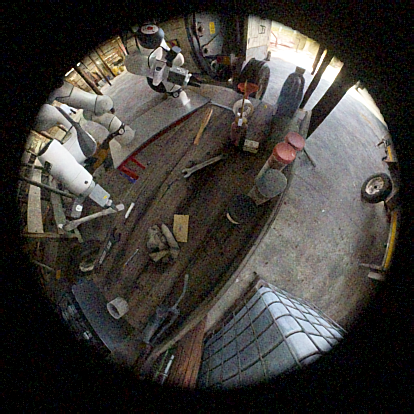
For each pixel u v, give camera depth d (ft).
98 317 1.479
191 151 1.755
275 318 1.559
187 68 2.979
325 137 4.447
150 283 1.380
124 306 1.232
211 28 1.499
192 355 1.015
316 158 4.269
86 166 4.621
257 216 1.426
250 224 1.416
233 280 1.031
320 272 3.200
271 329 1.437
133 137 2.309
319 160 4.228
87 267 3.305
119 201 4.987
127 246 1.543
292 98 1.025
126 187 5.100
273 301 2.088
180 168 1.709
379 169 3.398
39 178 1.933
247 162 1.603
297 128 1.648
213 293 1.126
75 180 0.680
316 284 3.103
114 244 1.576
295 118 1.706
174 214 1.563
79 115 10.895
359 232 3.137
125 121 6.579
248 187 1.521
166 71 0.902
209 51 2.208
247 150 1.617
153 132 2.241
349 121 4.502
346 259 3.033
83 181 0.760
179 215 1.532
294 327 1.169
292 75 0.896
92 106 1.078
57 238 1.582
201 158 1.703
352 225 3.305
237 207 1.078
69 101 0.704
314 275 3.227
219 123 1.831
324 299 2.808
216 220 1.480
